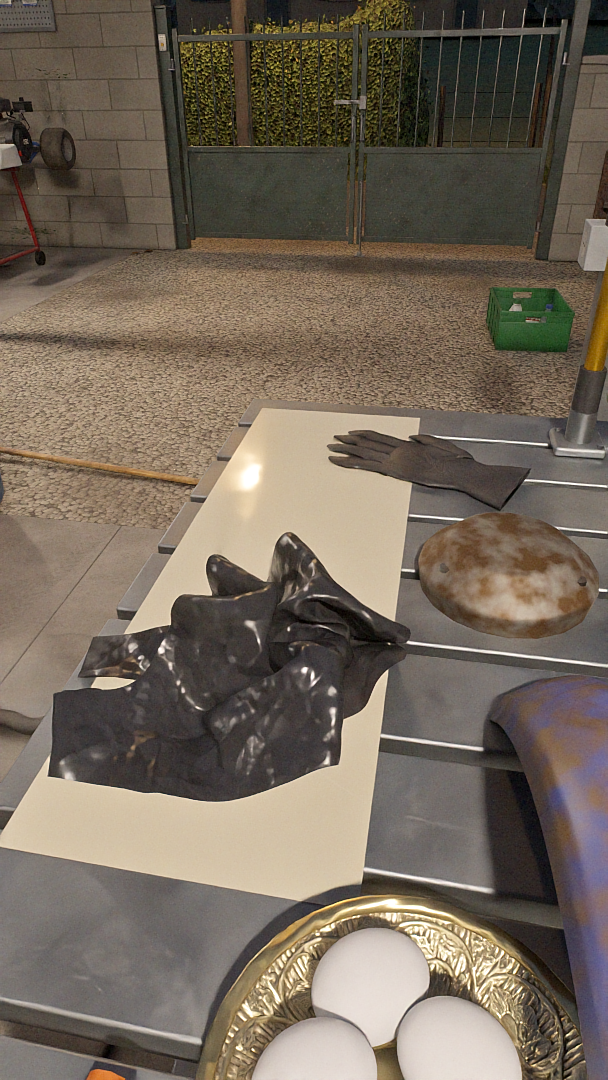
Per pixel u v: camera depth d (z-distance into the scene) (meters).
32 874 0.398
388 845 0.412
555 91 4.816
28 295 4.632
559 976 0.351
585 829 0.310
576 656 0.546
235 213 5.649
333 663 0.452
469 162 5.154
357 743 0.475
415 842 0.413
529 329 3.526
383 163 5.261
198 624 0.477
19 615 1.827
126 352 3.627
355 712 0.496
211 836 0.417
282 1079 0.271
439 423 0.921
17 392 3.165
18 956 0.361
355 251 5.761
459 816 0.427
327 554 0.666
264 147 5.341
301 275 5.054
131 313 4.248
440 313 4.190
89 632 1.768
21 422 2.881
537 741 0.383
